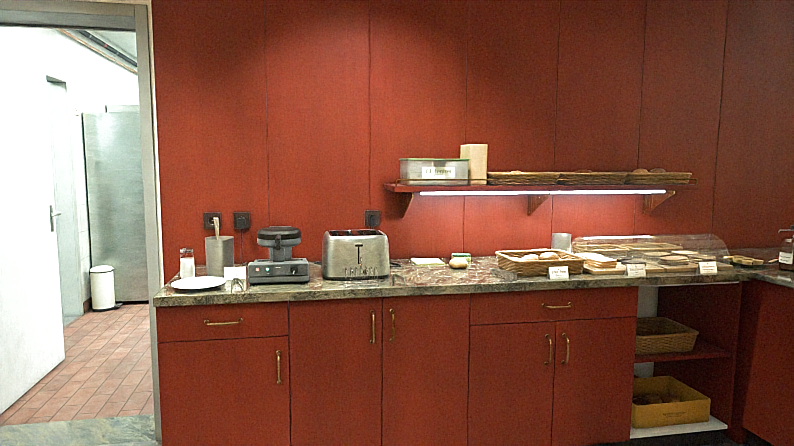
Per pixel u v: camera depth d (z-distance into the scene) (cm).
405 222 279.2
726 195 313.0
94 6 240.3
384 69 268.3
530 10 278.8
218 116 256.4
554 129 288.7
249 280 218.5
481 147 258.7
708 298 272.7
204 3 249.6
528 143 286.8
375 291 216.3
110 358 378.3
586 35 286.0
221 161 258.9
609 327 241.4
